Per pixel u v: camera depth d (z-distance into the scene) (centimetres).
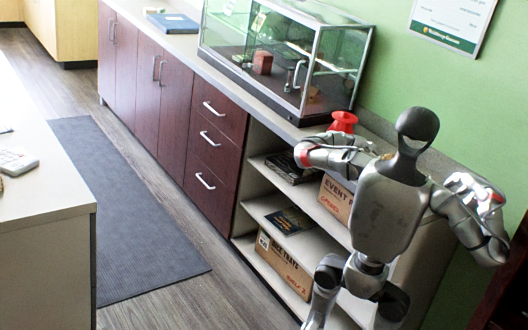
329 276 166.0
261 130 236.8
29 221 136.1
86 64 460.4
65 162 160.4
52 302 154.7
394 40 204.4
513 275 142.3
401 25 200.3
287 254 236.8
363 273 158.0
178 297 238.5
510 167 173.7
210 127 258.3
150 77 309.2
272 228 237.7
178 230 280.8
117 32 340.9
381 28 208.7
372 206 145.1
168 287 243.0
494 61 171.8
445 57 186.8
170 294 239.3
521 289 165.2
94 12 439.7
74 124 366.7
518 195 173.1
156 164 338.3
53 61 464.9
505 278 143.1
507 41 167.0
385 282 162.3
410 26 195.4
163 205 299.6
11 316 148.4
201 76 257.0
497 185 178.8
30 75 429.7
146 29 301.2
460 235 135.4
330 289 169.4
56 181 150.8
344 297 205.2
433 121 132.3
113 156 337.3
